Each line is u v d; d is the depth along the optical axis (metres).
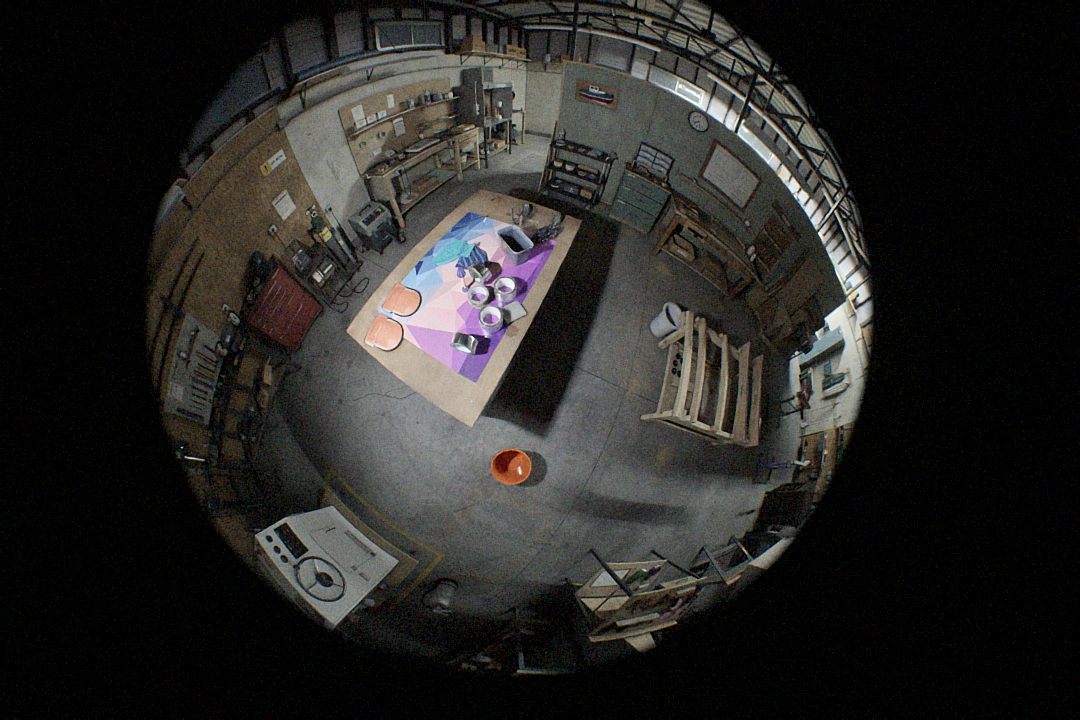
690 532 0.684
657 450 1.323
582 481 1.265
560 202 2.856
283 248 1.343
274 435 1.101
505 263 1.218
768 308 1.617
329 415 1.408
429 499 1.167
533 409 1.573
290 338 1.464
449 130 2.583
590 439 1.439
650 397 1.575
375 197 2.266
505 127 3.320
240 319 0.804
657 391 1.597
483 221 1.402
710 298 2.126
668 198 2.150
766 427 1.039
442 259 1.225
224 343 0.568
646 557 0.673
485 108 2.836
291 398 1.401
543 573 0.769
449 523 1.064
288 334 1.427
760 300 1.794
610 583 0.459
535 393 1.635
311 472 1.044
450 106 2.325
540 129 4.499
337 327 1.860
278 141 0.597
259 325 1.018
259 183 0.669
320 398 1.474
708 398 1.337
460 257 1.231
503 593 0.611
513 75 2.783
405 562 0.664
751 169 0.865
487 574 0.767
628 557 0.738
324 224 1.585
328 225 1.848
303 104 0.545
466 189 3.009
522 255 1.139
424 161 2.739
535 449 1.417
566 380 1.683
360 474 1.183
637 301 2.060
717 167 1.296
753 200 1.145
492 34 1.452
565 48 1.985
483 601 0.523
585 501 1.169
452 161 3.170
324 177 1.438
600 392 1.626
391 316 1.048
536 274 1.183
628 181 2.106
